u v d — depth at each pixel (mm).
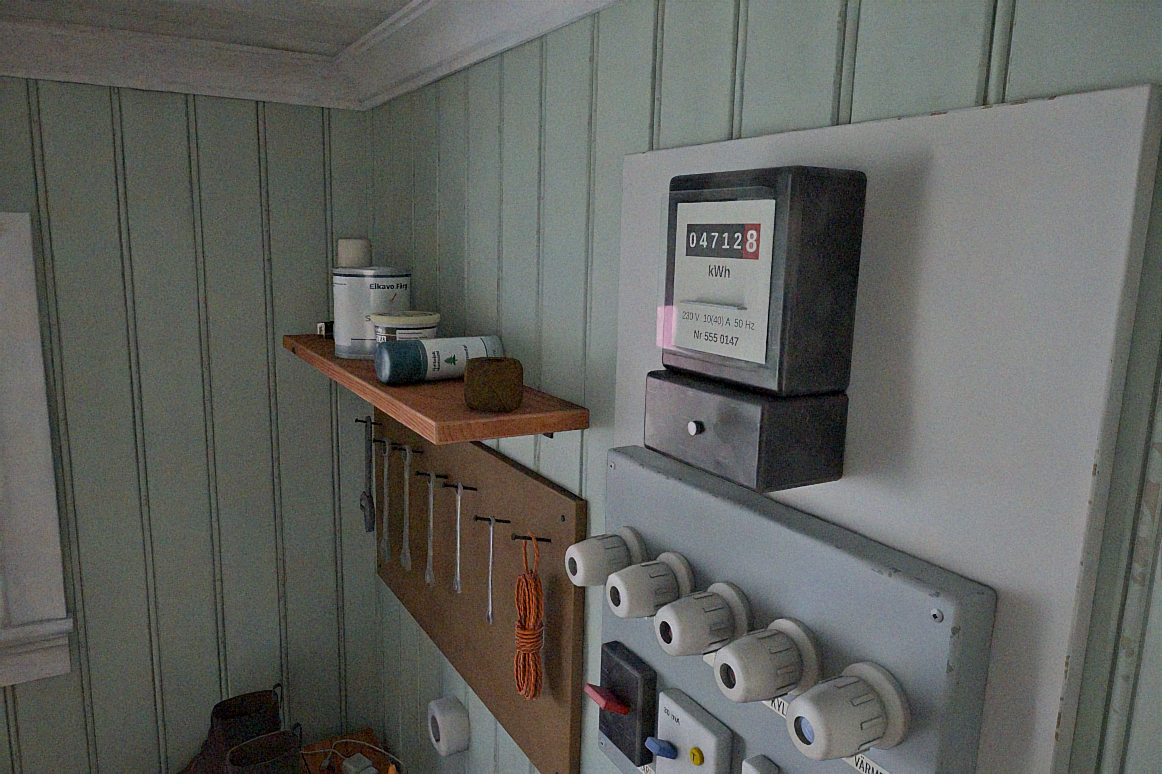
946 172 467
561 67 864
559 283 901
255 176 1408
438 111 1175
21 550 1317
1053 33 427
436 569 1268
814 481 533
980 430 460
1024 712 449
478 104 1053
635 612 626
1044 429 428
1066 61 422
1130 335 401
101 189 1301
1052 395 423
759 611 579
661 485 672
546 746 973
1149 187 387
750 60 620
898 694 474
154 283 1359
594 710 899
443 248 1193
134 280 1344
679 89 696
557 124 880
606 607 762
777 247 500
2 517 1297
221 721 1359
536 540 906
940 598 450
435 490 1247
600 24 794
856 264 518
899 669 477
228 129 1375
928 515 493
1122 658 419
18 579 1322
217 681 1520
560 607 917
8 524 1301
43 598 1343
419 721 1452
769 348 512
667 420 589
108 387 1352
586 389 867
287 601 1560
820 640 530
